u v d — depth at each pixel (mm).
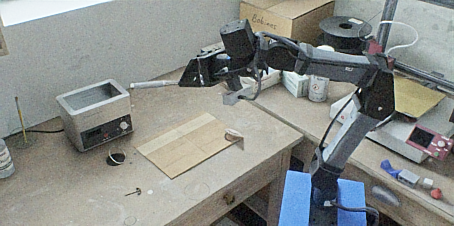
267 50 923
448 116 1424
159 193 1209
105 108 1314
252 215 2188
